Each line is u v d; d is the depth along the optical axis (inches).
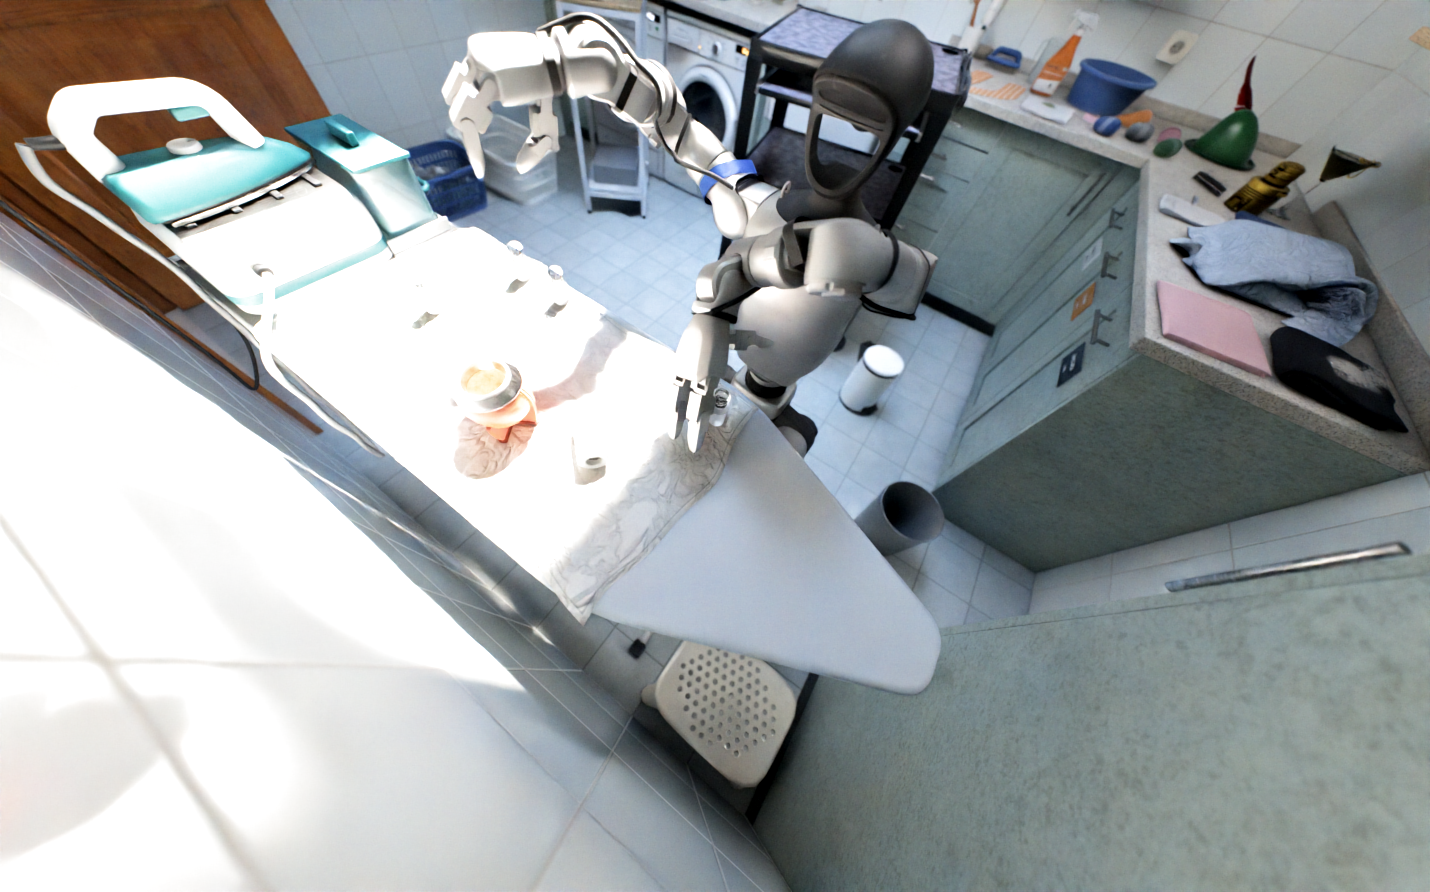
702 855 19.79
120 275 60.54
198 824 5.30
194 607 8.76
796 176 62.31
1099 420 39.73
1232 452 35.20
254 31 57.54
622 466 22.04
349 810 7.19
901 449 68.90
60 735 5.04
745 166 23.14
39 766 4.64
